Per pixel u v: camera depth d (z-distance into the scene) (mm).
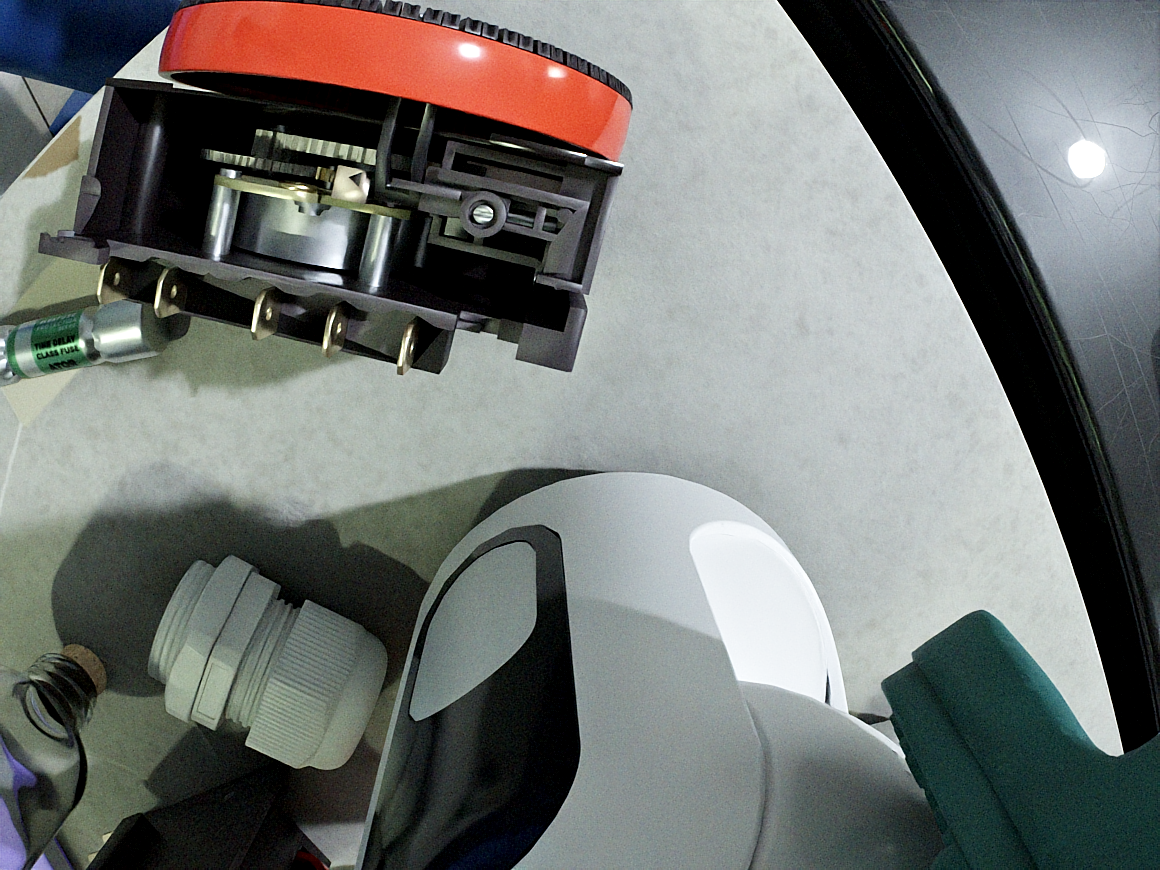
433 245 133
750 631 116
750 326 153
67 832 182
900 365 156
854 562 165
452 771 72
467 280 126
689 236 149
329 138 127
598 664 81
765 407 157
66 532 160
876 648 170
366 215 101
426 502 160
